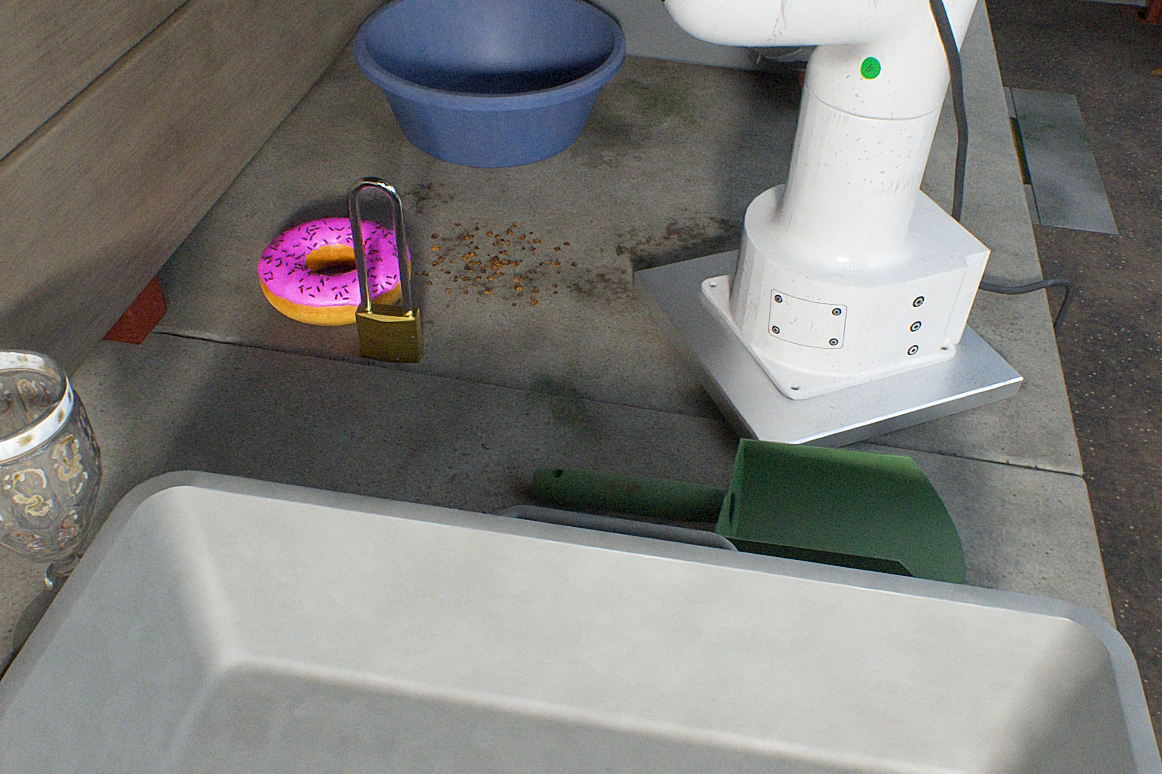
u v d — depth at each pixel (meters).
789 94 1.024
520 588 0.485
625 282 0.793
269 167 0.894
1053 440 0.684
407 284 0.678
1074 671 0.451
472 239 0.827
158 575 0.488
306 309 0.721
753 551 0.556
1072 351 2.018
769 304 0.676
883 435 0.682
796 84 1.040
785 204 0.668
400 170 0.898
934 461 0.666
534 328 0.749
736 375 0.692
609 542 0.468
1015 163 0.943
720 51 1.020
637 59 1.068
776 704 0.499
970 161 0.942
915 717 0.490
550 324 0.753
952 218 0.701
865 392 0.684
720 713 0.508
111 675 0.456
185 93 0.688
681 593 0.472
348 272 0.736
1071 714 0.451
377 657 0.524
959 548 0.583
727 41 0.562
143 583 0.477
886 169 0.612
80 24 0.573
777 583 0.460
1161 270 2.225
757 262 0.671
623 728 0.518
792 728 0.506
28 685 0.408
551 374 0.714
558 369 0.718
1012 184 0.916
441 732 0.514
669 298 0.750
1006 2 3.247
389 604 0.503
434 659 0.519
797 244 0.663
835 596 0.459
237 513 0.487
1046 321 0.776
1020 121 2.682
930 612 0.456
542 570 0.477
